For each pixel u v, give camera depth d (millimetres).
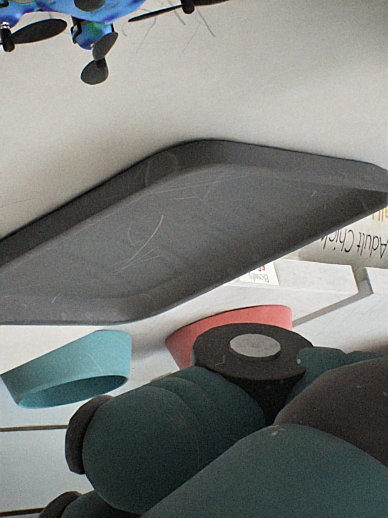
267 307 1680
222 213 592
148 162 515
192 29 427
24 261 557
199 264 658
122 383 1670
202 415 156
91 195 532
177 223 590
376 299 1807
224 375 161
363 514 109
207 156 508
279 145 545
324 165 556
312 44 460
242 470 114
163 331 1685
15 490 1683
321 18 443
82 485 1770
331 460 113
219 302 1617
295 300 1701
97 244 590
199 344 167
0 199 526
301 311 1766
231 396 160
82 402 1826
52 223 544
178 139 512
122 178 522
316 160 555
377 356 166
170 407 155
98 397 161
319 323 1859
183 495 114
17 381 1601
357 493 111
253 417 160
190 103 482
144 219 574
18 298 635
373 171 581
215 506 110
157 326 1653
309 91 499
